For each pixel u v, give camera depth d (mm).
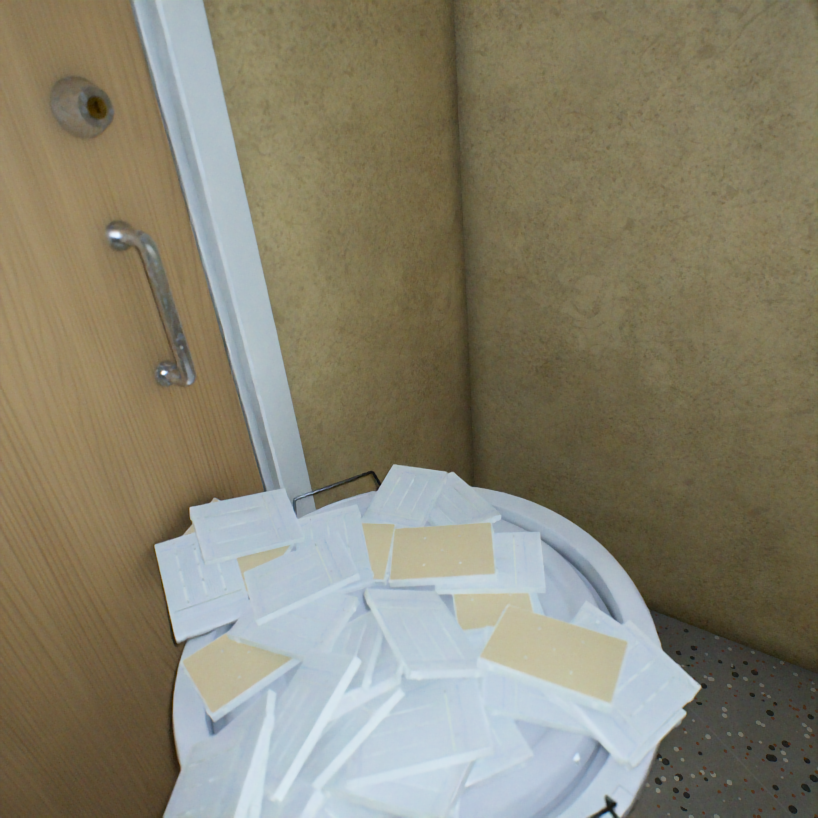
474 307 1191
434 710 526
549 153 969
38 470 579
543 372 1175
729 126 821
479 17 929
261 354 754
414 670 518
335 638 614
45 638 624
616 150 913
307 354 850
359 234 883
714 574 1182
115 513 658
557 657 542
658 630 1271
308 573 681
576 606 656
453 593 662
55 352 567
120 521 666
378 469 1070
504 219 1067
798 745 1054
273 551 734
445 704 530
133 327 626
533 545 694
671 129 860
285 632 631
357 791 474
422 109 937
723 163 845
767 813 971
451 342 1183
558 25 875
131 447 656
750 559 1122
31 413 561
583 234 1002
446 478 821
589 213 980
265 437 804
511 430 1290
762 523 1074
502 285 1133
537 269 1078
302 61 724
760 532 1085
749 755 1048
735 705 1123
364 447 1019
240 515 738
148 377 653
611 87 876
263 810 469
